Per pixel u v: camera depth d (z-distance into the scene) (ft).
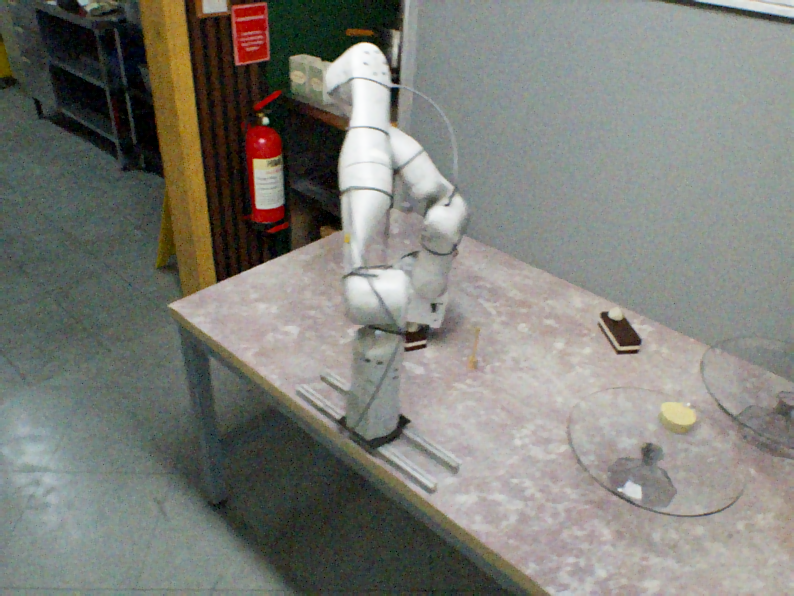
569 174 5.406
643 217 5.104
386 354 3.652
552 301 5.551
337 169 9.268
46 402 7.548
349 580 5.888
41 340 8.486
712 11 4.228
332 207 8.516
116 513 6.340
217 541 6.147
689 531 3.649
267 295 5.391
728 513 3.768
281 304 5.294
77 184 12.457
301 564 5.995
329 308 5.284
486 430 4.229
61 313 9.000
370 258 5.986
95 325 8.817
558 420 4.342
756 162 4.395
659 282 5.222
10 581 5.684
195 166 7.849
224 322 5.048
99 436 7.159
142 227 11.173
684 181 4.778
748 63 4.201
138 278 9.840
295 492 6.677
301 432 7.382
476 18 5.441
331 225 9.577
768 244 4.542
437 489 3.805
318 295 5.432
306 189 8.923
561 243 5.719
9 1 13.729
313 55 8.492
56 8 12.208
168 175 8.121
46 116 15.492
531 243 5.941
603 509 3.747
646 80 4.687
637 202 5.091
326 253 6.019
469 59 5.642
